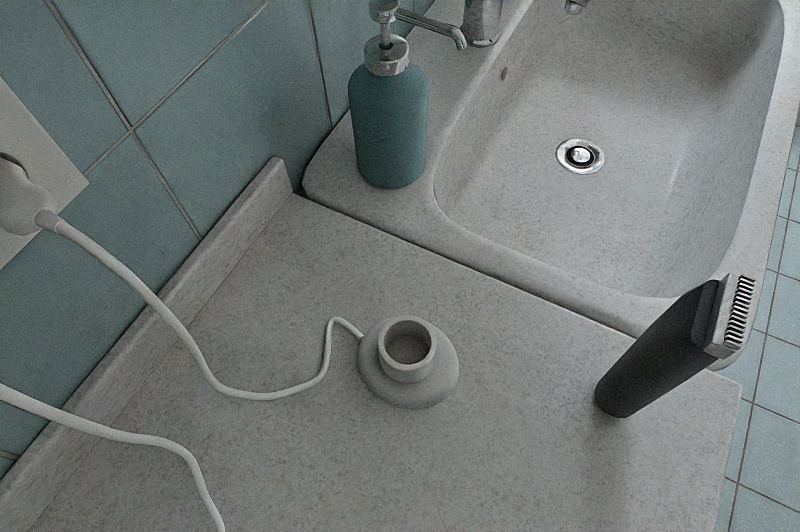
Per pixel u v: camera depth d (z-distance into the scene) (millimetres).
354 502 383
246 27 395
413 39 647
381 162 493
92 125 310
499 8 603
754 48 702
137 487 392
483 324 451
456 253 489
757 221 497
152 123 350
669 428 403
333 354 442
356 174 540
